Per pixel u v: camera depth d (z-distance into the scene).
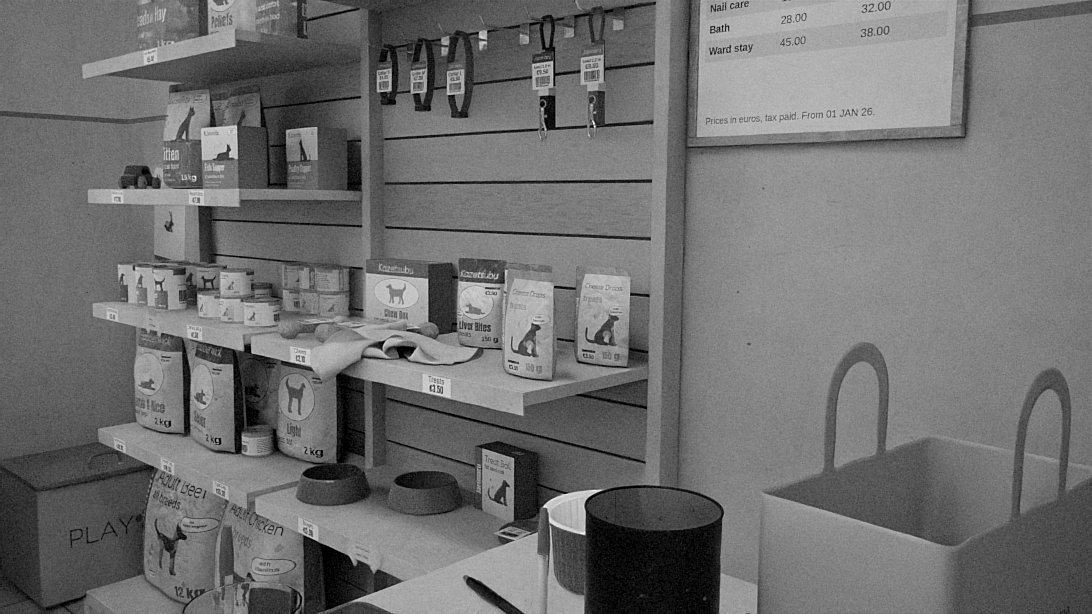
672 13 1.507
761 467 1.517
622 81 1.627
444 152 1.963
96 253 3.024
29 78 2.837
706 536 0.642
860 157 1.364
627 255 1.648
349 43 2.163
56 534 2.629
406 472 2.117
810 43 1.395
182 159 2.232
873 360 0.762
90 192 2.410
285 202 2.401
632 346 1.655
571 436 1.772
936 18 1.267
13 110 2.812
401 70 2.040
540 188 1.780
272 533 2.107
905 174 1.321
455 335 1.931
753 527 1.536
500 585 1.020
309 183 2.091
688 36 1.545
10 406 2.872
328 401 2.138
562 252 1.753
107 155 3.024
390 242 2.112
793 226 1.446
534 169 1.787
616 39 1.629
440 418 2.036
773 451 1.499
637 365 1.599
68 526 2.652
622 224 1.650
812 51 1.393
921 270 1.315
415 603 0.972
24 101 2.832
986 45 1.235
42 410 2.942
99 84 2.988
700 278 1.571
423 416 2.076
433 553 1.635
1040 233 1.206
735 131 1.493
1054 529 0.674
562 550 1.002
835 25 1.366
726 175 1.522
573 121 1.711
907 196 1.321
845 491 0.752
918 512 0.839
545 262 1.786
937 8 1.265
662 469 1.593
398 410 2.137
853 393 1.399
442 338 1.888
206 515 2.365
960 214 1.273
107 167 3.027
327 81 2.234
